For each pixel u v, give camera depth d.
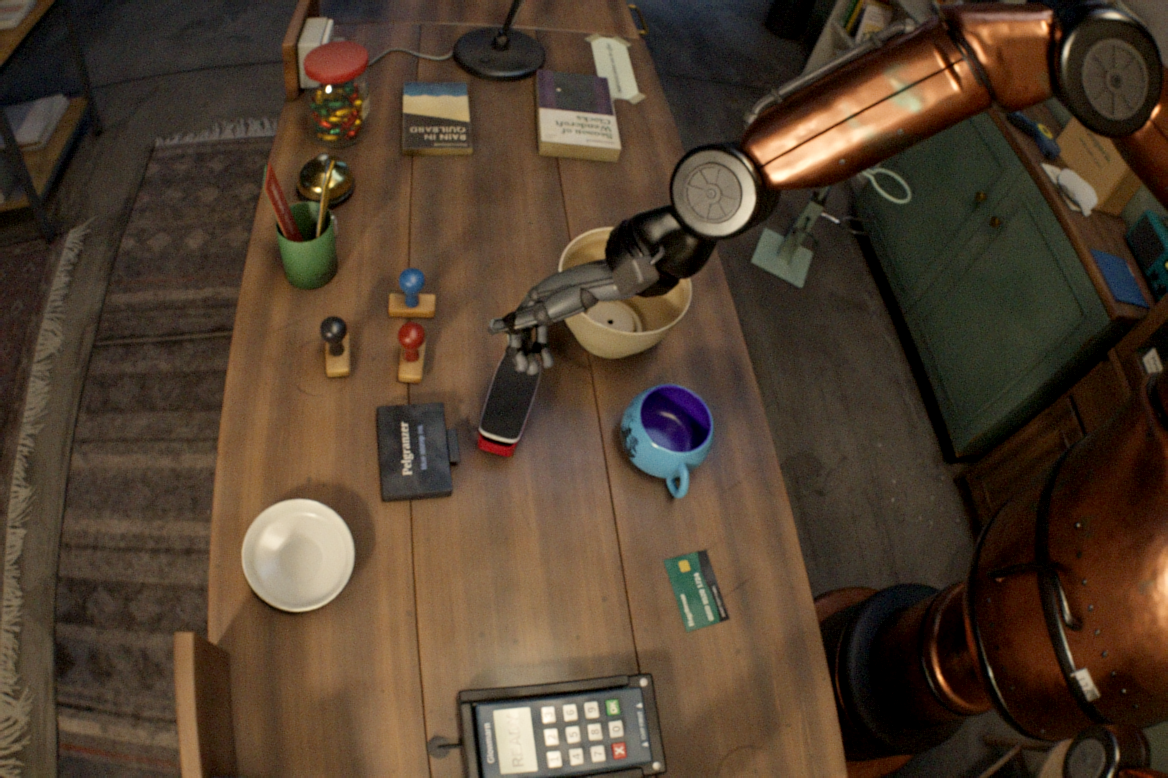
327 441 0.753
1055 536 0.569
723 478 0.831
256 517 0.691
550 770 0.588
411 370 0.801
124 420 1.597
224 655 0.589
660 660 0.703
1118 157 1.418
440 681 0.648
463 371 0.834
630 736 0.618
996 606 0.638
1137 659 0.437
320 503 0.715
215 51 2.435
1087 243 1.437
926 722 0.907
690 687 0.694
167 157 2.083
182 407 1.659
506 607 0.702
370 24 1.177
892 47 0.374
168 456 1.583
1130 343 1.308
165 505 1.519
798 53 3.243
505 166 1.030
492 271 0.921
